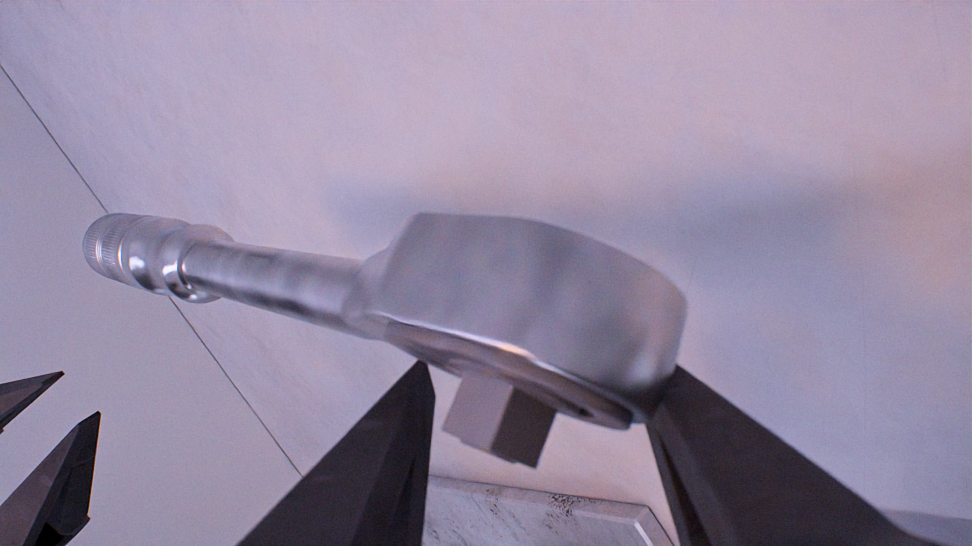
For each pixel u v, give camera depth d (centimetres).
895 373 20.6
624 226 25.0
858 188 18.3
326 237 43.3
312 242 45.2
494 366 9.7
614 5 20.3
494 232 10.3
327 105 34.5
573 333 9.3
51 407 76.5
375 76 30.4
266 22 34.2
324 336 53.5
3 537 23.9
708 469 9.8
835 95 17.4
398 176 33.6
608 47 21.3
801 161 19.0
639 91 21.4
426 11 26.0
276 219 47.3
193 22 39.7
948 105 15.8
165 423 81.9
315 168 39.2
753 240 21.5
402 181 33.6
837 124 17.8
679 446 10.8
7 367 75.1
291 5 31.9
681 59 19.8
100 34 51.3
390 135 32.1
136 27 45.9
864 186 18.2
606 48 21.4
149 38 45.4
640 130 22.2
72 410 77.4
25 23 63.5
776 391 24.3
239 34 36.8
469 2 24.2
